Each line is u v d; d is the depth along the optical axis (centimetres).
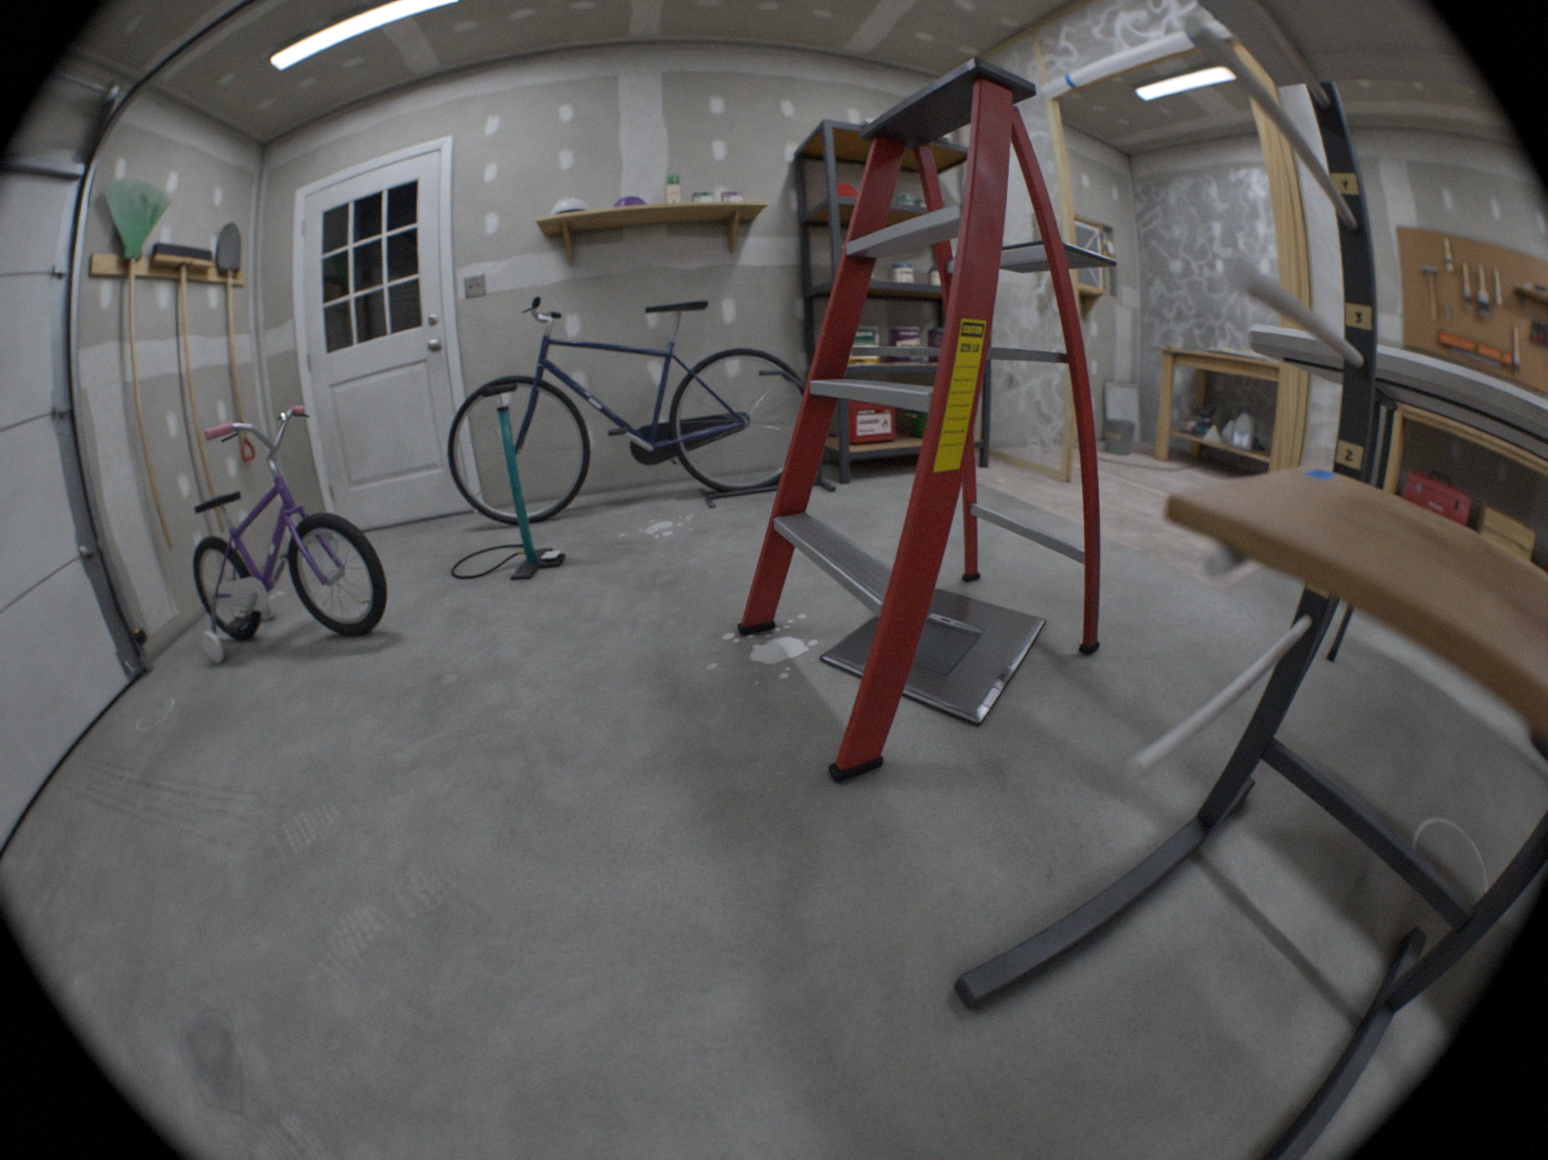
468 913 47.7
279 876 41.5
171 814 39.4
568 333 226.9
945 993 38.2
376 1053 22.8
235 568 101.8
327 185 152.6
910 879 54.9
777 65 198.0
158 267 76.1
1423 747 30.5
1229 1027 18.3
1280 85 15.4
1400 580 9.3
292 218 151.6
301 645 111.7
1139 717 74.8
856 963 44.1
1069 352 75.1
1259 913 30.2
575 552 177.0
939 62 198.3
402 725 84.4
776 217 232.5
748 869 58.9
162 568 101.3
